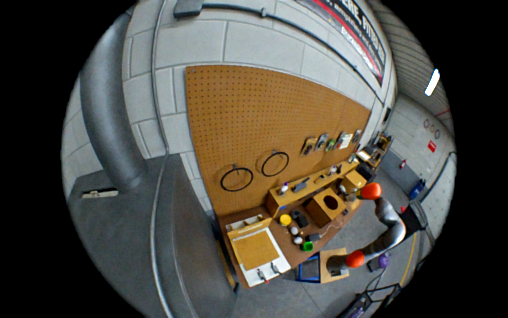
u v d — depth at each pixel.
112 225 0.124
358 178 1.230
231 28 0.266
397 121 2.471
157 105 0.309
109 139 0.157
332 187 1.423
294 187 0.968
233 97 0.445
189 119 0.417
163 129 0.375
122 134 0.209
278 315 0.480
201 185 0.682
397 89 1.693
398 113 2.322
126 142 0.233
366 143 1.930
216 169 0.632
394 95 1.919
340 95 0.690
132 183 0.268
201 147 0.516
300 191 1.009
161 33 0.158
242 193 0.874
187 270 0.175
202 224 0.596
